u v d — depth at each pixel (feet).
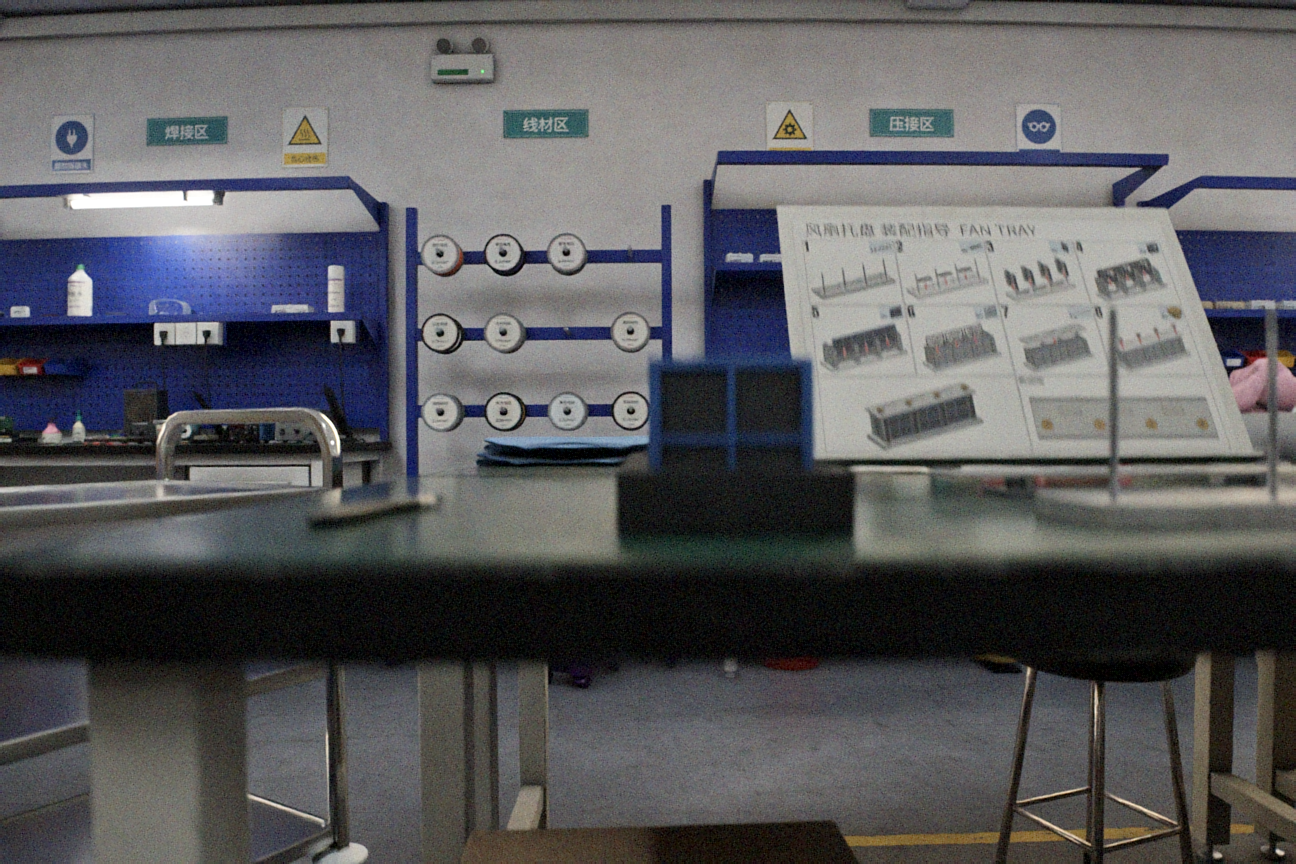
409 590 1.084
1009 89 12.288
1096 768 4.574
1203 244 12.140
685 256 12.298
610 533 1.392
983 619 1.084
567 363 12.303
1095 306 3.063
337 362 12.155
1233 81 12.285
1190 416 2.857
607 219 12.298
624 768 7.195
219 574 1.085
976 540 1.262
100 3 12.021
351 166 12.299
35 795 6.497
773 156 10.838
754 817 6.239
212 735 1.277
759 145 12.293
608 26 12.291
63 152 12.290
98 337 12.157
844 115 12.291
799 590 1.084
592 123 12.295
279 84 12.297
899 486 2.543
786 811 6.333
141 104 12.300
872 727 8.142
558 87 12.294
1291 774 5.269
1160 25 12.202
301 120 12.286
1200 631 1.083
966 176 12.292
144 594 1.084
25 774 6.905
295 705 8.867
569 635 1.084
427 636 1.084
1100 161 10.835
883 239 3.202
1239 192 12.289
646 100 12.293
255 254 12.152
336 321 11.258
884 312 3.052
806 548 1.194
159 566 1.093
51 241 12.154
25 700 3.941
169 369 12.157
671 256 11.383
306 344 12.154
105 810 1.233
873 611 1.084
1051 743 7.617
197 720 1.237
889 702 8.897
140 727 1.233
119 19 12.166
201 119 12.288
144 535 1.375
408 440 11.388
